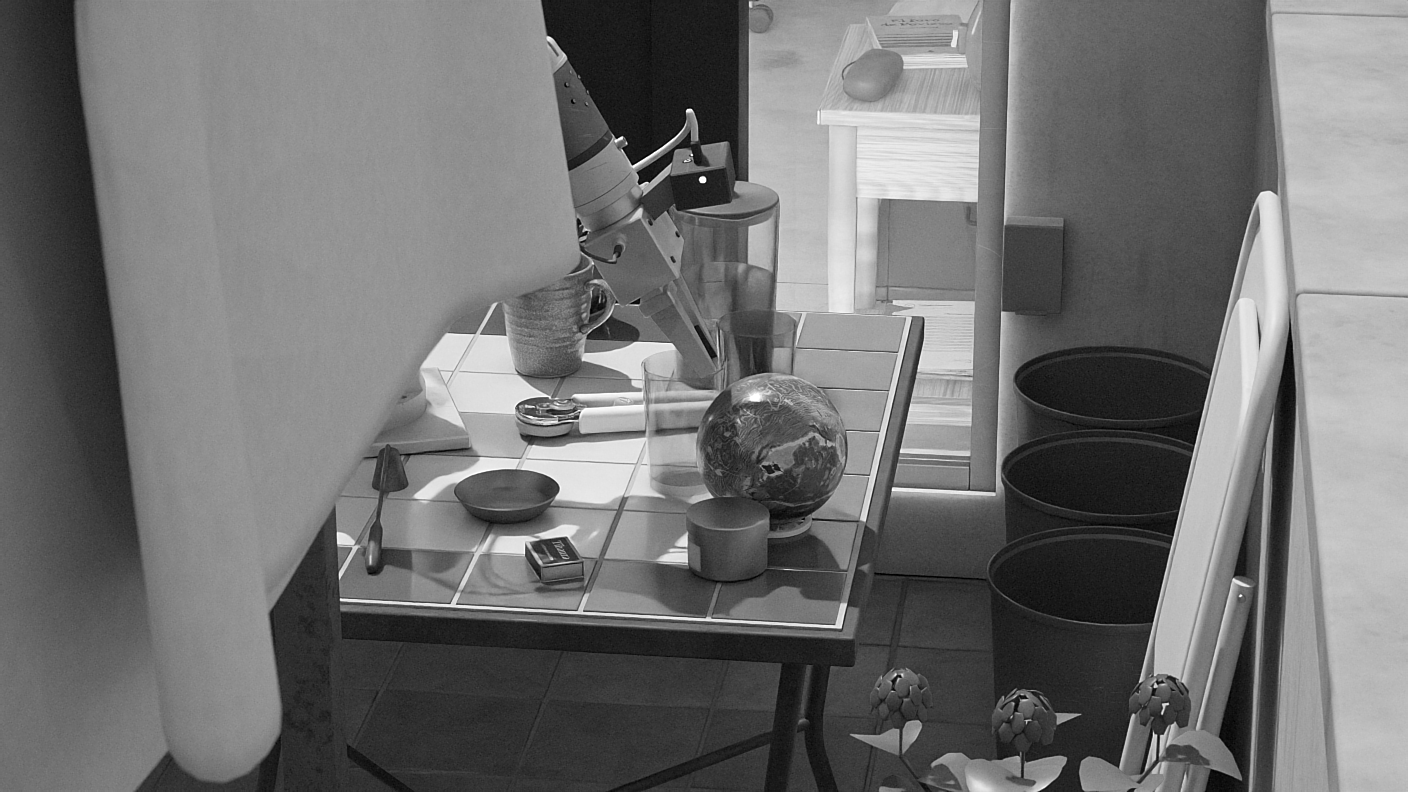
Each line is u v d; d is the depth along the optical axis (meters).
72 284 0.931
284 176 1.005
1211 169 4.223
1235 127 4.200
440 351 3.219
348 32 1.094
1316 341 2.430
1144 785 2.405
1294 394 2.897
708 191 2.694
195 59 0.906
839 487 2.902
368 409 1.137
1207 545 2.997
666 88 4.010
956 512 4.439
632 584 2.715
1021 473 3.950
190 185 0.882
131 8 0.853
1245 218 4.240
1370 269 2.577
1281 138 2.924
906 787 2.446
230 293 0.974
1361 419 2.287
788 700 2.708
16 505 0.922
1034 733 2.317
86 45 0.840
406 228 1.189
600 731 4.056
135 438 0.886
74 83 0.922
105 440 0.967
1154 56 4.181
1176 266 4.276
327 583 2.391
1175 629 3.151
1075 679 3.524
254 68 0.971
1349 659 1.937
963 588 4.439
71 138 0.922
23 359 0.911
